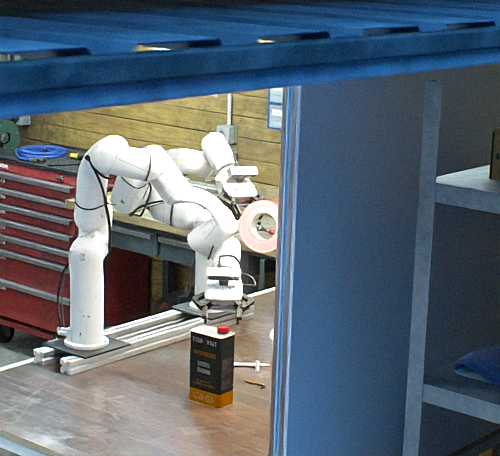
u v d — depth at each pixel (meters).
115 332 3.911
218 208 3.601
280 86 0.916
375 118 2.696
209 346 3.407
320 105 2.544
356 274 2.736
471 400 2.396
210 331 3.441
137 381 3.610
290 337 2.596
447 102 2.901
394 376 2.919
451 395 2.423
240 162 5.921
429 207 2.392
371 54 0.972
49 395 3.482
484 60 1.122
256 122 5.828
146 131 6.278
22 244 6.189
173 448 3.157
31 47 0.755
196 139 6.076
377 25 1.019
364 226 2.730
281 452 2.656
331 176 2.611
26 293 6.264
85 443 3.170
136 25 0.962
